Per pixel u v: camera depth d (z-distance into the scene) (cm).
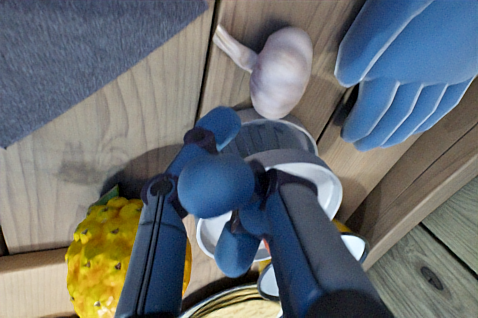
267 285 34.9
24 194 21.2
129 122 19.5
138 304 8.3
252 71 17.8
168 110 19.6
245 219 11.0
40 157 19.6
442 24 17.6
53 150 19.5
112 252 17.6
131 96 18.3
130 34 15.6
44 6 14.2
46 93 16.6
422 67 19.3
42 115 17.4
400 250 35.7
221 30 16.0
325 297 5.4
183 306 41.7
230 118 13.9
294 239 6.8
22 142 18.6
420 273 33.6
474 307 29.4
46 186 21.2
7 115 17.0
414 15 17.1
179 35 16.7
